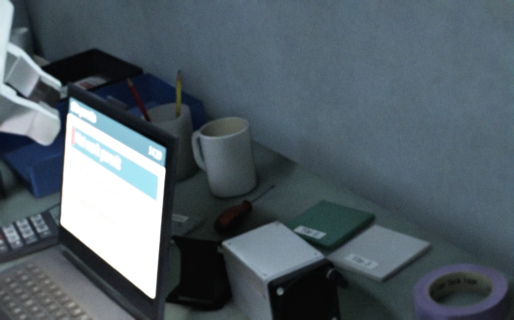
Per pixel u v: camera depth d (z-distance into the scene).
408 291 1.246
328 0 1.497
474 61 1.240
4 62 0.626
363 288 1.271
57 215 1.575
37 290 1.368
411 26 1.335
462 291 1.224
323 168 1.669
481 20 1.204
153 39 2.160
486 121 1.255
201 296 1.307
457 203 1.364
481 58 1.226
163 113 1.698
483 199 1.309
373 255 1.324
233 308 1.280
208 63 1.946
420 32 1.321
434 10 1.280
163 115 1.699
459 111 1.299
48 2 2.774
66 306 1.316
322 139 1.642
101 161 1.340
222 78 1.910
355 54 1.478
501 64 1.196
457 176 1.345
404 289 1.252
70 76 2.225
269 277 1.162
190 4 1.937
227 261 1.260
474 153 1.297
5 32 0.663
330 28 1.517
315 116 1.640
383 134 1.477
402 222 1.410
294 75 1.660
